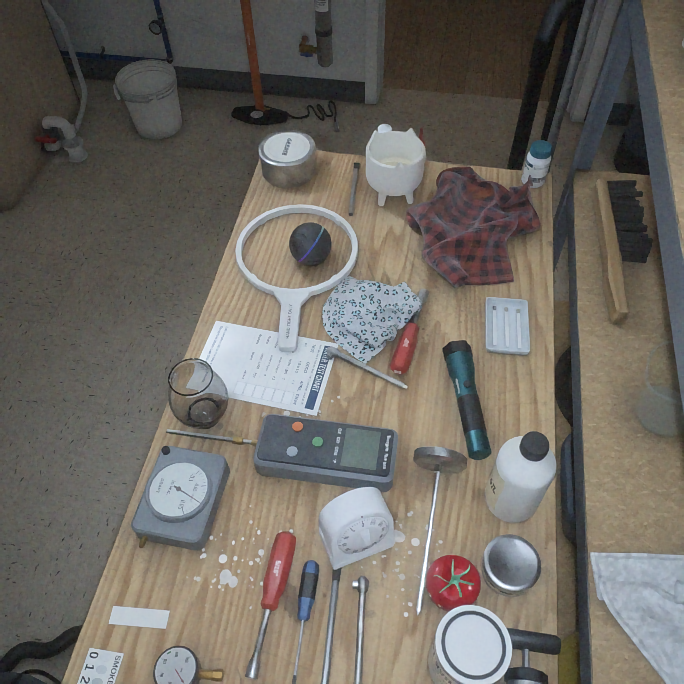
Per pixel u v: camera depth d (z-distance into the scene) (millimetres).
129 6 2826
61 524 1873
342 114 2951
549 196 1311
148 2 2797
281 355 1099
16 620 1725
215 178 2718
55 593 1763
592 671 799
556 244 1501
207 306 1164
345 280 1172
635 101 2779
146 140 2870
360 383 1065
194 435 992
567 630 1199
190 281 2394
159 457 956
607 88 1184
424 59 3191
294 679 808
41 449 2012
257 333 1126
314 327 1133
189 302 2337
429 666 778
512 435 1006
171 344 2232
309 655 833
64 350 2226
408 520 932
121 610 868
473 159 2756
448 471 958
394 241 1247
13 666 1642
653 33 916
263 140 1339
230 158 2789
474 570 846
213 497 921
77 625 1715
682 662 797
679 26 925
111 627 856
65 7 2881
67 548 1833
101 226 2567
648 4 961
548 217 1277
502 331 1118
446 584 832
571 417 1449
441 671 715
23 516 1889
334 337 1117
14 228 2570
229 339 1120
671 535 892
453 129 2874
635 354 1064
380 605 866
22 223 2585
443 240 1197
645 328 1094
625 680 792
